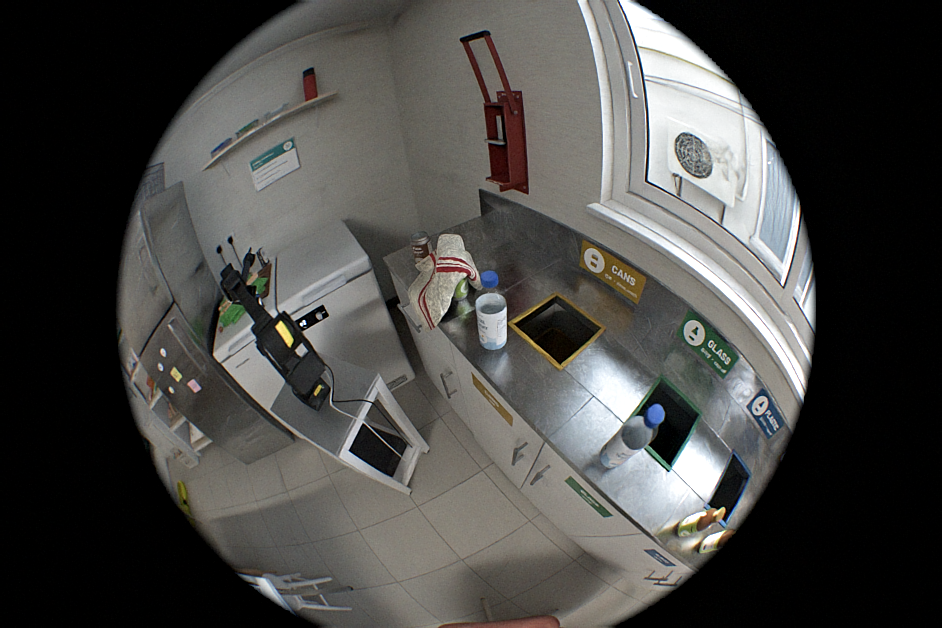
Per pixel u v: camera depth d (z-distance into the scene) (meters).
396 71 1.070
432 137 1.209
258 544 0.628
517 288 0.833
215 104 0.429
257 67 0.476
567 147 0.655
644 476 0.379
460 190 1.269
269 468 1.186
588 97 0.476
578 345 1.012
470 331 0.734
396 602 0.576
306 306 1.016
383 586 0.672
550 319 1.107
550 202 0.844
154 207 0.282
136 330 0.282
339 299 1.100
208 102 0.357
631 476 0.391
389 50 0.963
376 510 1.080
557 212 0.842
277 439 1.218
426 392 1.627
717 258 0.441
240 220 1.100
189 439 1.003
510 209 1.016
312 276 1.033
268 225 1.259
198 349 0.684
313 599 0.393
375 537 0.946
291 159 1.124
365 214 1.649
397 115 1.350
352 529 0.968
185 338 0.606
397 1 0.488
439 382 1.349
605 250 0.728
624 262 0.684
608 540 0.479
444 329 0.751
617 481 0.393
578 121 0.561
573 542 0.833
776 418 0.177
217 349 0.783
